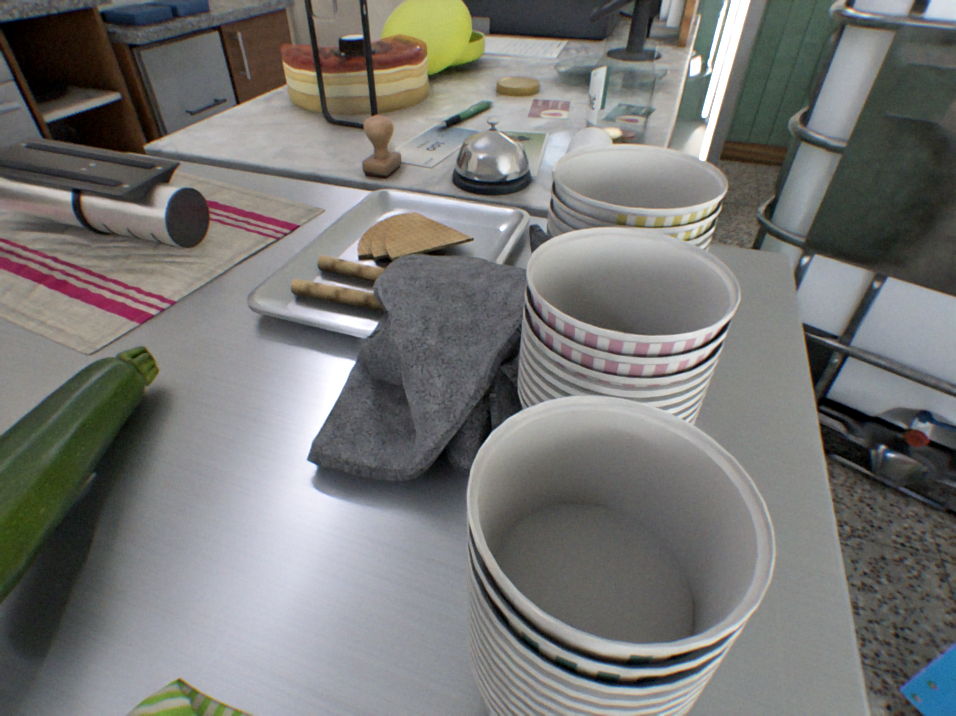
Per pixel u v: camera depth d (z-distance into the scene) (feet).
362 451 0.970
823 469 0.988
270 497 0.942
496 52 3.502
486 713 0.695
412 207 1.772
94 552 0.866
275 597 0.809
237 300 1.399
